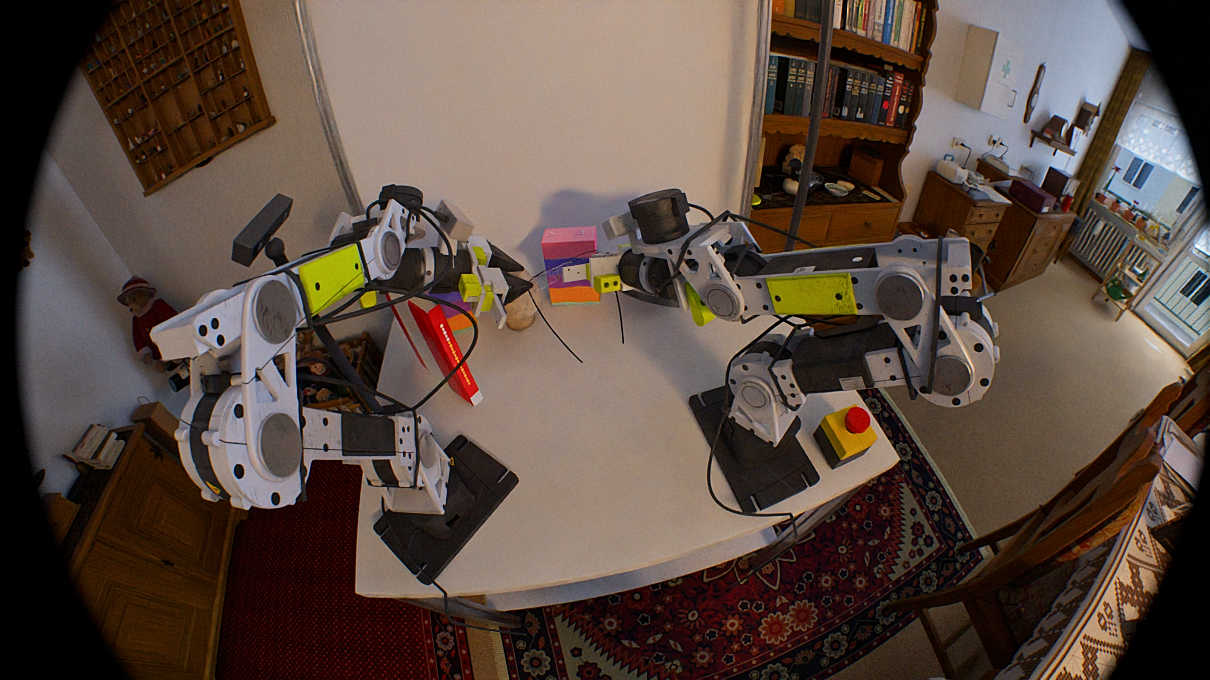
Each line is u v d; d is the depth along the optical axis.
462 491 0.440
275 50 0.648
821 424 0.514
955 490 1.115
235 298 0.150
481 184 0.683
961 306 0.230
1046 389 1.366
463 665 0.831
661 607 0.995
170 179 0.672
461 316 0.711
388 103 0.521
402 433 0.341
